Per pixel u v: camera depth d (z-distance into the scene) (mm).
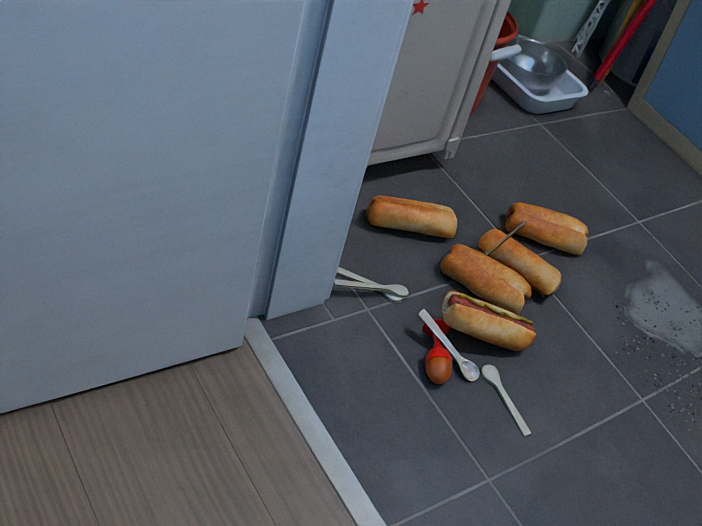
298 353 1097
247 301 1008
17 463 890
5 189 695
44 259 782
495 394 1114
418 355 1138
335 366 1094
